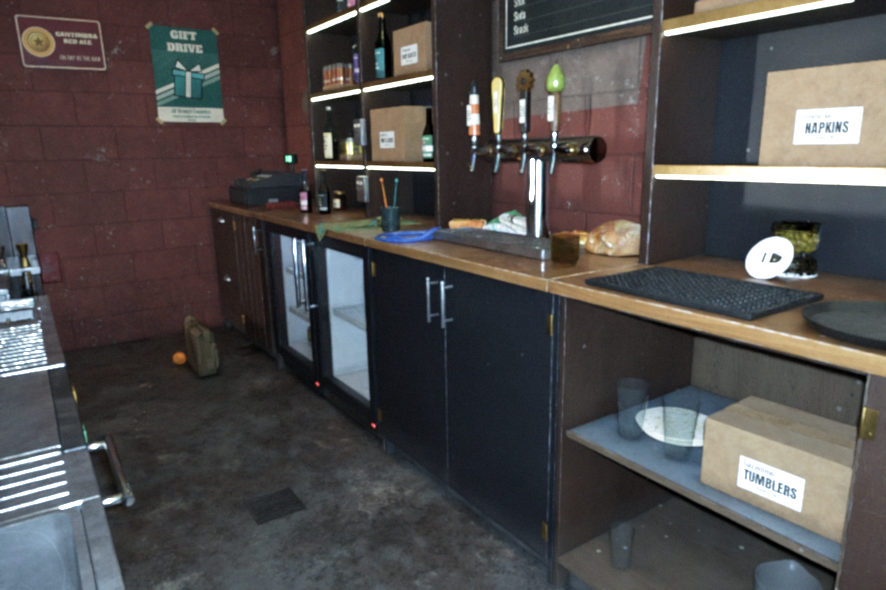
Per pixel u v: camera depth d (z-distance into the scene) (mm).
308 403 3141
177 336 4332
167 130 4116
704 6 1502
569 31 2165
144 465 2545
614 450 1562
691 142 1735
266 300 3590
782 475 1252
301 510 2208
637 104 2004
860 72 1243
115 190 4010
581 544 1815
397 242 2232
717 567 1709
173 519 2165
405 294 2228
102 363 3798
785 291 1341
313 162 3529
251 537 2056
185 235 4303
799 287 1429
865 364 985
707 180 1811
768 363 1758
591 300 1451
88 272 4011
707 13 1473
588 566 1722
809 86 1325
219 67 4225
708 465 1384
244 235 3758
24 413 1102
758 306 1236
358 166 3079
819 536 1207
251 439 2758
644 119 1991
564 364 1627
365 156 3004
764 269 1526
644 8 1905
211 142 4286
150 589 1819
